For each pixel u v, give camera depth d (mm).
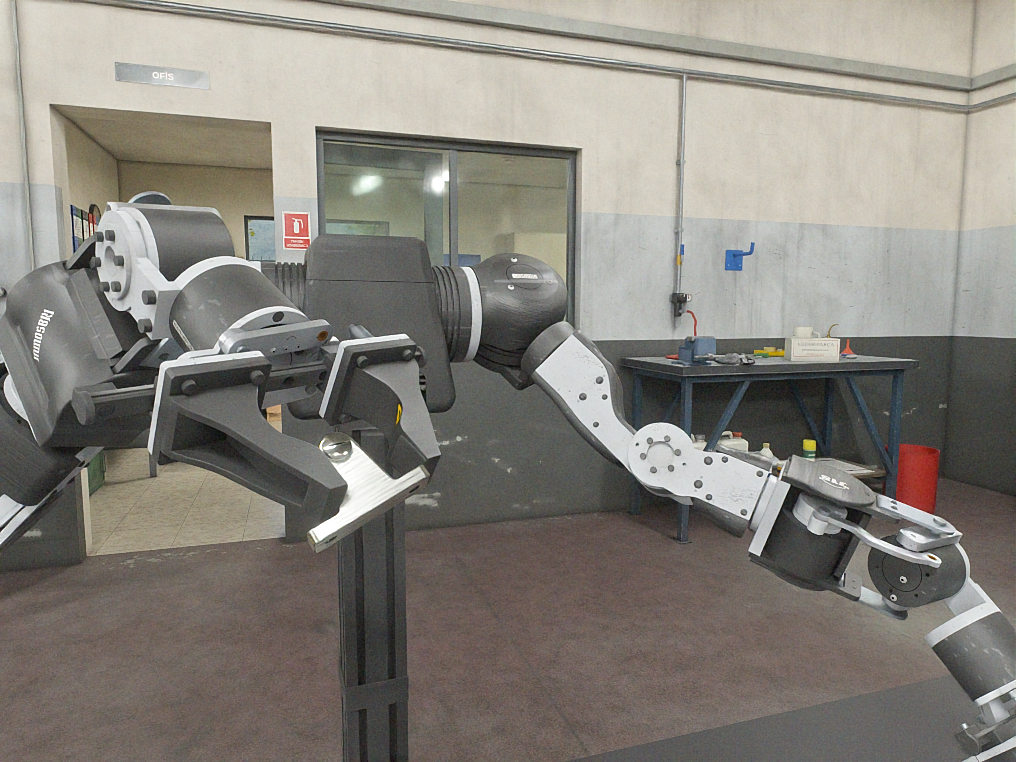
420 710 1975
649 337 3905
